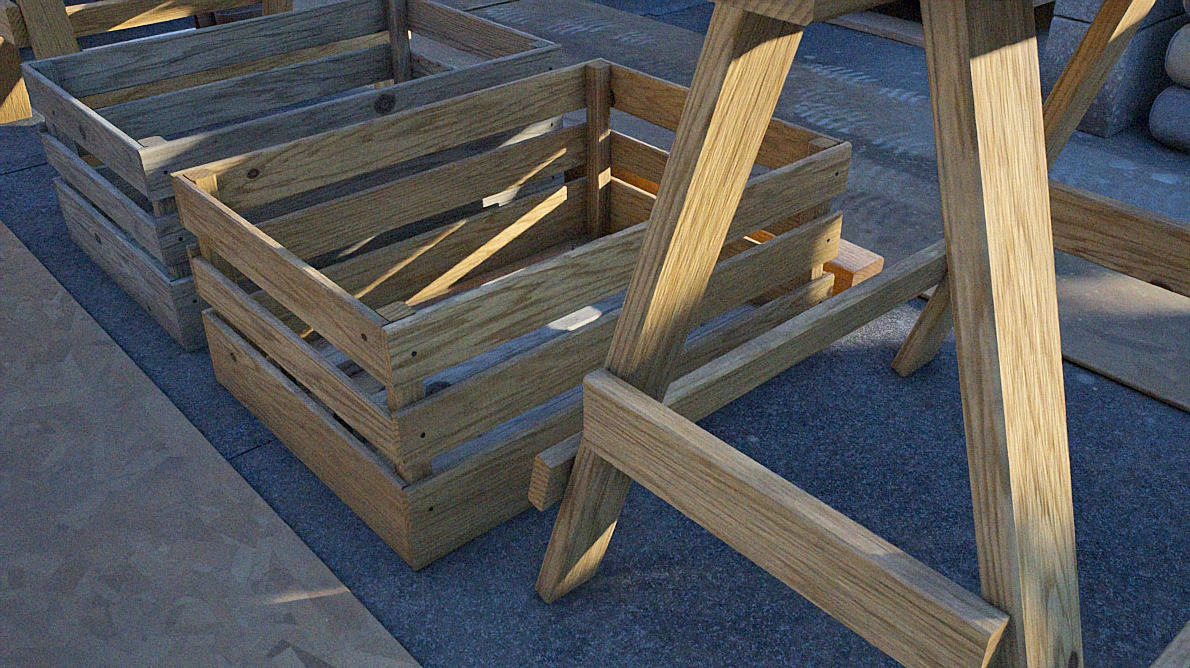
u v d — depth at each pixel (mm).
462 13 1630
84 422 1149
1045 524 542
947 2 448
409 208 1312
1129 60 1821
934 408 1190
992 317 488
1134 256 960
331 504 1050
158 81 1669
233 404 1195
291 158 1175
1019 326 503
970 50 451
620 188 1489
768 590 951
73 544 987
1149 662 881
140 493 1049
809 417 1175
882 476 1088
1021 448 517
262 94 1657
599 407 722
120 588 939
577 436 833
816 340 1015
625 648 894
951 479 1084
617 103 1430
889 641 585
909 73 2207
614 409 710
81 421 1151
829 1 433
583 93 1432
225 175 1131
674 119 1358
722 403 954
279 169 1171
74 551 979
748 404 1196
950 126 468
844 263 1325
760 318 1189
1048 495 541
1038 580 544
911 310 1375
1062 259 1477
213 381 1234
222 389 1220
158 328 1335
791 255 1180
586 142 1472
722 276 1107
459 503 971
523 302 923
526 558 986
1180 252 928
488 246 1426
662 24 2485
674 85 1339
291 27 1645
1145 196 1658
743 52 556
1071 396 1210
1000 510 522
